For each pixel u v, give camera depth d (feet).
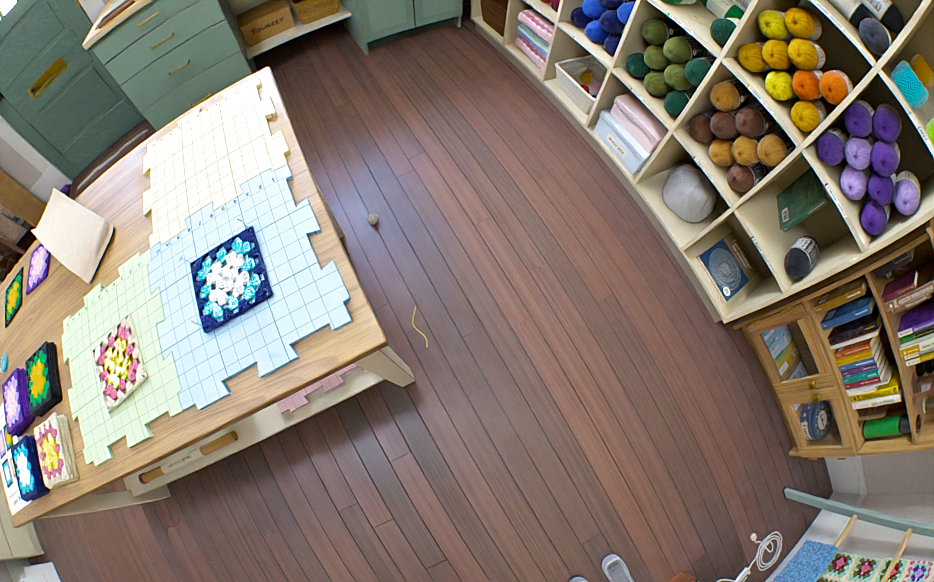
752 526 3.268
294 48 5.782
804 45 1.493
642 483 3.574
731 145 2.952
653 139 3.881
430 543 3.382
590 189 4.749
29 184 3.985
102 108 4.345
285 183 1.779
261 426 3.066
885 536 1.543
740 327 4.011
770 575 2.940
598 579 3.207
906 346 1.609
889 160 1.221
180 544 3.134
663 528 3.377
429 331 4.116
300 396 3.110
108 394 1.367
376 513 3.475
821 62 1.551
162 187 1.794
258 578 3.109
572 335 4.122
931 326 1.278
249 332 1.530
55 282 1.619
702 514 3.399
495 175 4.777
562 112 5.168
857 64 1.451
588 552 3.328
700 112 3.206
